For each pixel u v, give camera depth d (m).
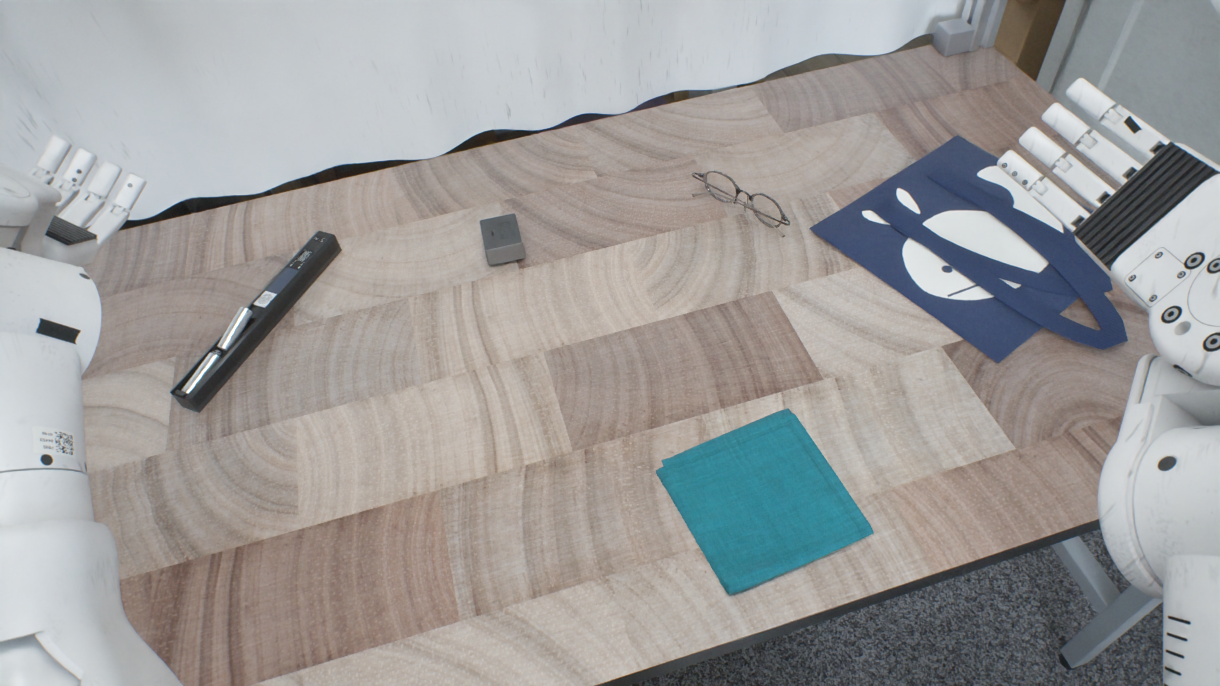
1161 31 1.646
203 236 0.988
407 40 0.936
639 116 1.090
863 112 1.062
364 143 1.042
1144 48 1.697
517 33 0.979
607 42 1.015
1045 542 0.673
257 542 0.707
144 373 0.846
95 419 0.810
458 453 0.754
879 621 1.380
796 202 0.953
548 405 0.783
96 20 0.848
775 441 0.733
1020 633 1.350
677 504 0.699
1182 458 0.328
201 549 0.706
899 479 0.704
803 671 1.334
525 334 0.846
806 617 0.635
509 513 0.709
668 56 1.077
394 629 0.647
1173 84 1.653
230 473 0.756
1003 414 0.741
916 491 0.696
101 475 0.765
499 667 0.622
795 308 0.844
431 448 0.759
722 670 1.344
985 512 0.678
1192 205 0.368
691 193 0.977
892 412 0.751
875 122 1.045
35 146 0.922
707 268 0.891
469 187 1.014
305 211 1.006
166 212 1.317
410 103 0.995
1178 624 0.314
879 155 1.000
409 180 1.032
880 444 0.729
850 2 1.099
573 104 1.086
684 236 0.928
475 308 0.875
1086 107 0.511
